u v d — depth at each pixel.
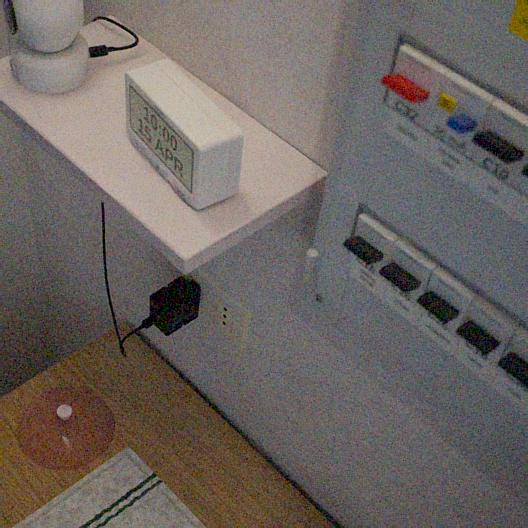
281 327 1.001
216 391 1.211
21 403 1.196
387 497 1.008
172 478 1.140
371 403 0.939
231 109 0.854
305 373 1.010
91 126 0.820
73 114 0.829
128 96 0.776
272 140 0.828
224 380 1.176
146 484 1.126
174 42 0.887
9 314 1.514
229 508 1.118
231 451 1.173
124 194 0.763
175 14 0.863
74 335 1.530
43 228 1.395
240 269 1.006
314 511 1.125
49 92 0.845
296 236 0.893
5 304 1.491
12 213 1.370
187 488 1.132
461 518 0.917
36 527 1.076
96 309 1.395
